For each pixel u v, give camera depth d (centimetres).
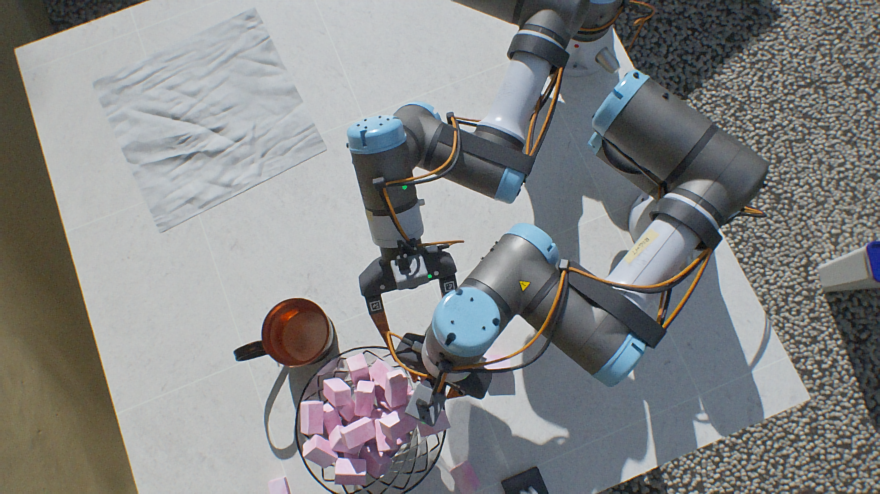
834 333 183.2
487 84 107.9
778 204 192.4
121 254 102.2
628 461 93.5
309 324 98.8
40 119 107.9
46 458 112.4
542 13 71.6
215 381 97.2
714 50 204.7
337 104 107.6
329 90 108.2
